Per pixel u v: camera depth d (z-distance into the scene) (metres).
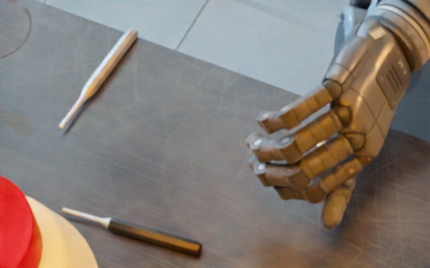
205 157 0.887
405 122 1.606
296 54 2.011
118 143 0.901
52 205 0.870
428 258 0.820
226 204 0.860
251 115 0.908
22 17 0.989
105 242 0.847
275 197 0.860
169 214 0.858
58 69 0.950
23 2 0.999
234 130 0.900
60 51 0.962
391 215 0.844
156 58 0.950
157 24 2.076
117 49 0.944
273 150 0.764
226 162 0.883
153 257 0.837
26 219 0.592
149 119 0.913
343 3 2.076
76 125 0.914
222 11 2.084
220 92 0.924
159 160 0.888
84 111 0.922
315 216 0.848
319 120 0.757
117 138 0.904
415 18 0.803
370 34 0.795
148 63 0.947
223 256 0.833
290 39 2.033
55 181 0.883
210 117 0.910
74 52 0.960
